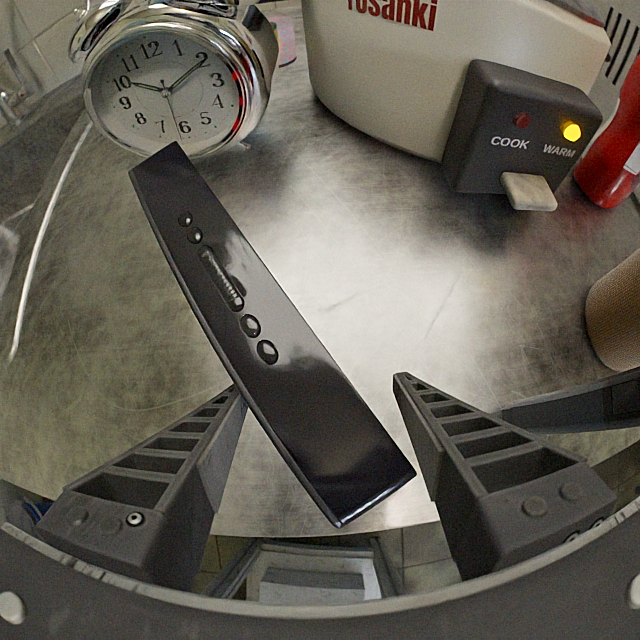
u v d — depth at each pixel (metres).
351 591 0.593
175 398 0.154
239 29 0.105
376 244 0.174
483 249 0.170
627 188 0.143
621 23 0.093
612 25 0.110
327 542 0.852
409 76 0.131
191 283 0.100
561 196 0.181
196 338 0.164
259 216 0.186
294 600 0.592
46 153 0.369
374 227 0.178
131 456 0.060
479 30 0.088
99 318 0.173
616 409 0.058
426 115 0.150
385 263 0.170
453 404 0.076
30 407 0.156
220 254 0.103
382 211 0.181
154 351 0.163
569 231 0.171
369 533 0.853
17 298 0.181
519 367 0.147
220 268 0.100
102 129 0.144
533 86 0.094
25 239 0.203
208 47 0.105
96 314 0.174
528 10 0.066
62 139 0.358
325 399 0.086
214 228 0.106
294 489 0.137
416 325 0.158
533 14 0.067
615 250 0.164
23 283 0.185
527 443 0.051
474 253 0.169
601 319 0.133
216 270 0.100
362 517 0.130
